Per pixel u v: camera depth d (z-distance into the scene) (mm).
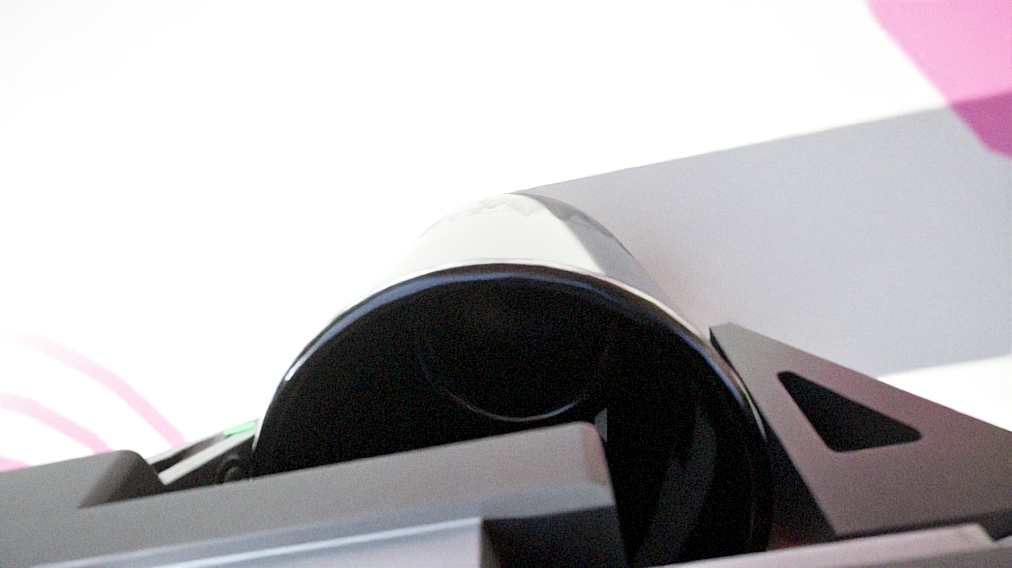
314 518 51
